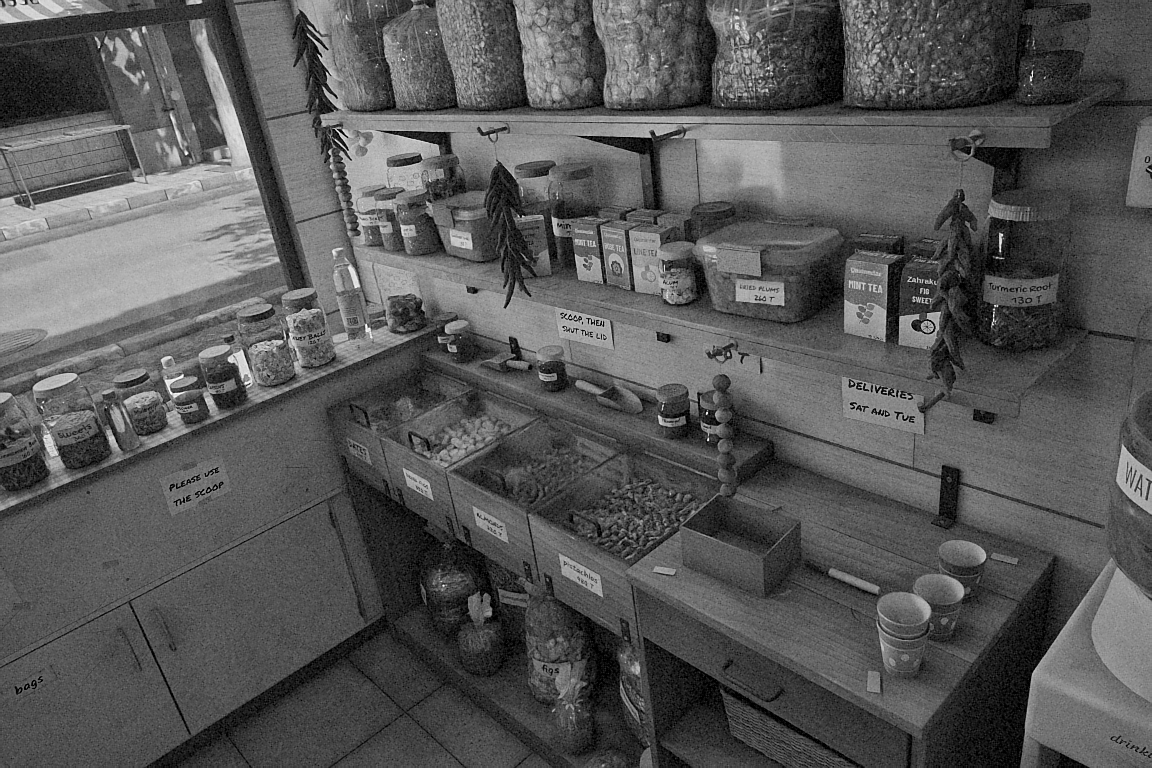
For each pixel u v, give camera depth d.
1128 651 1.019
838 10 1.160
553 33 1.485
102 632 2.083
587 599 1.683
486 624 2.393
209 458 2.167
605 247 1.661
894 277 1.246
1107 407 1.251
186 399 2.119
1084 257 1.194
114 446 2.081
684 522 1.480
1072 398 1.283
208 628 2.276
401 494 2.172
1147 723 0.979
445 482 1.954
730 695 1.623
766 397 1.740
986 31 1.006
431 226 2.093
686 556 1.491
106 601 2.072
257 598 2.357
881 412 1.544
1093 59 1.093
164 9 2.351
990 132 0.982
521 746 2.260
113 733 2.162
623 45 1.369
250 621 2.359
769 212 1.555
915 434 1.512
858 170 1.394
